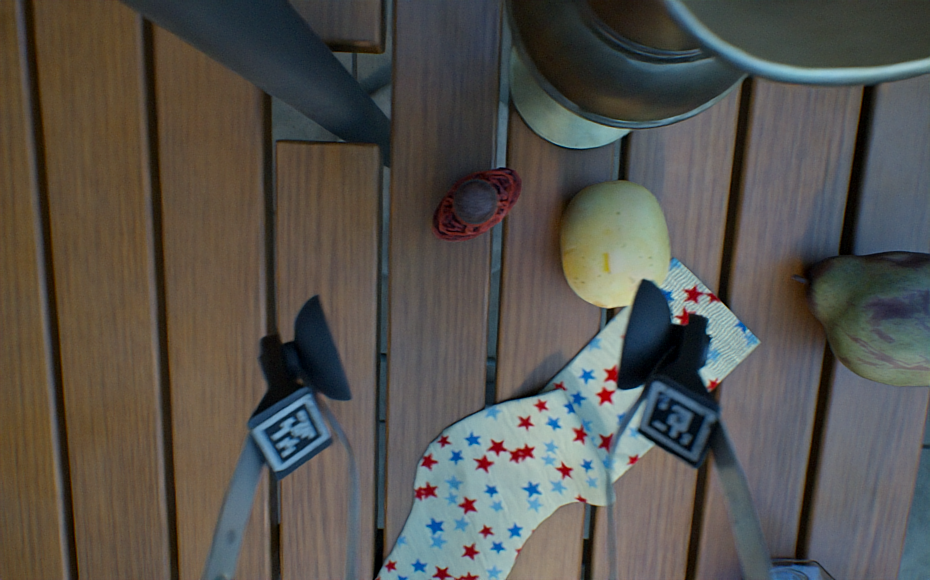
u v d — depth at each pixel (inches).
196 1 5.53
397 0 11.24
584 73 6.54
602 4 5.59
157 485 13.04
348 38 11.38
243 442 12.83
